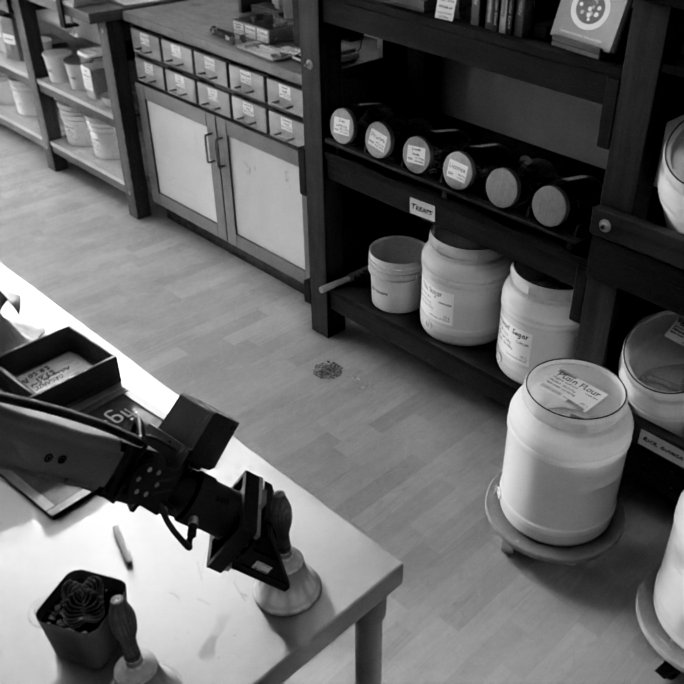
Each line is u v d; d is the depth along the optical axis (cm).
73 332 139.2
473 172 228.8
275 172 305.7
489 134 287.6
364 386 286.1
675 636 192.8
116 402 130.9
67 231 367.7
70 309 316.9
